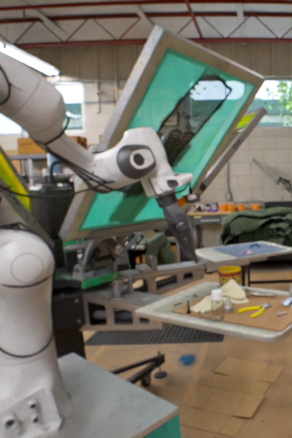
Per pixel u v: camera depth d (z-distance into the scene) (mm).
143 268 1948
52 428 648
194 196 1008
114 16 4319
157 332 3212
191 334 3163
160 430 706
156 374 2471
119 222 1396
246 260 2307
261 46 5474
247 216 3214
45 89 675
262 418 2024
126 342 2993
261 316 1174
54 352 699
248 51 5468
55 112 698
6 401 611
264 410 2099
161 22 4566
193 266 2087
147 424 684
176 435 740
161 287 2095
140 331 3222
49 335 683
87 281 1534
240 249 2342
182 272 2053
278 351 2852
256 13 4458
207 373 2523
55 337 1694
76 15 4276
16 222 656
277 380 2427
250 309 1234
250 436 1874
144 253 3068
